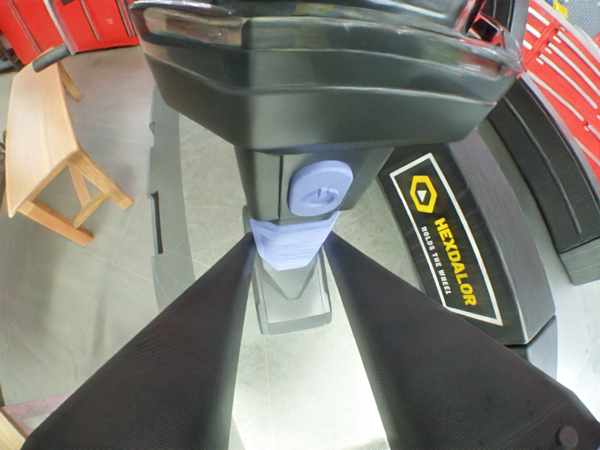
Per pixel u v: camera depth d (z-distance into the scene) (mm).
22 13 796
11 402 480
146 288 836
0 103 1199
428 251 172
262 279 154
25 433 180
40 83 643
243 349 165
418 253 186
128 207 947
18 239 809
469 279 133
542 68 814
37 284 754
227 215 201
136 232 911
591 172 161
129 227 915
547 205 222
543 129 201
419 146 155
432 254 168
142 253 883
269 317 151
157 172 212
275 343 168
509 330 102
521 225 115
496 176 127
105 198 809
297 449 137
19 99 606
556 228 212
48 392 579
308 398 154
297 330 158
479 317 126
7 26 842
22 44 1129
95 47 1362
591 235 160
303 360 165
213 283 70
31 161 495
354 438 143
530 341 91
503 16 182
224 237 194
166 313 54
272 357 164
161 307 170
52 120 559
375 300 59
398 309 54
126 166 1020
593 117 815
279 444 138
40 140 526
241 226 199
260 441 138
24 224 844
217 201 205
